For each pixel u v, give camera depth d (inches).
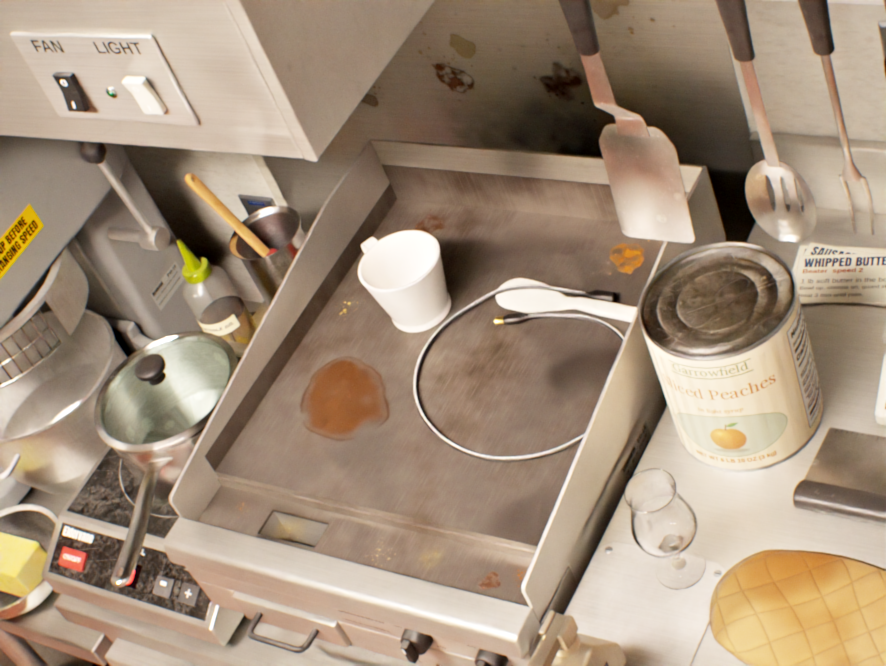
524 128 78.00
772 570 58.50
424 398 69.38
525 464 64.79
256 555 65.87
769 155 51.48
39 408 93.60
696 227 67.95
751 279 60.17
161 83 44.34
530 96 76.01
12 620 87.24
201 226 99.36
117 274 87.55
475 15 73.47
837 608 56.43
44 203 79.87
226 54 42.20
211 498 70.51
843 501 58.94
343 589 63.07
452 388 69.25
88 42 44.44
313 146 43.78
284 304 73.26
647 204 56.65
